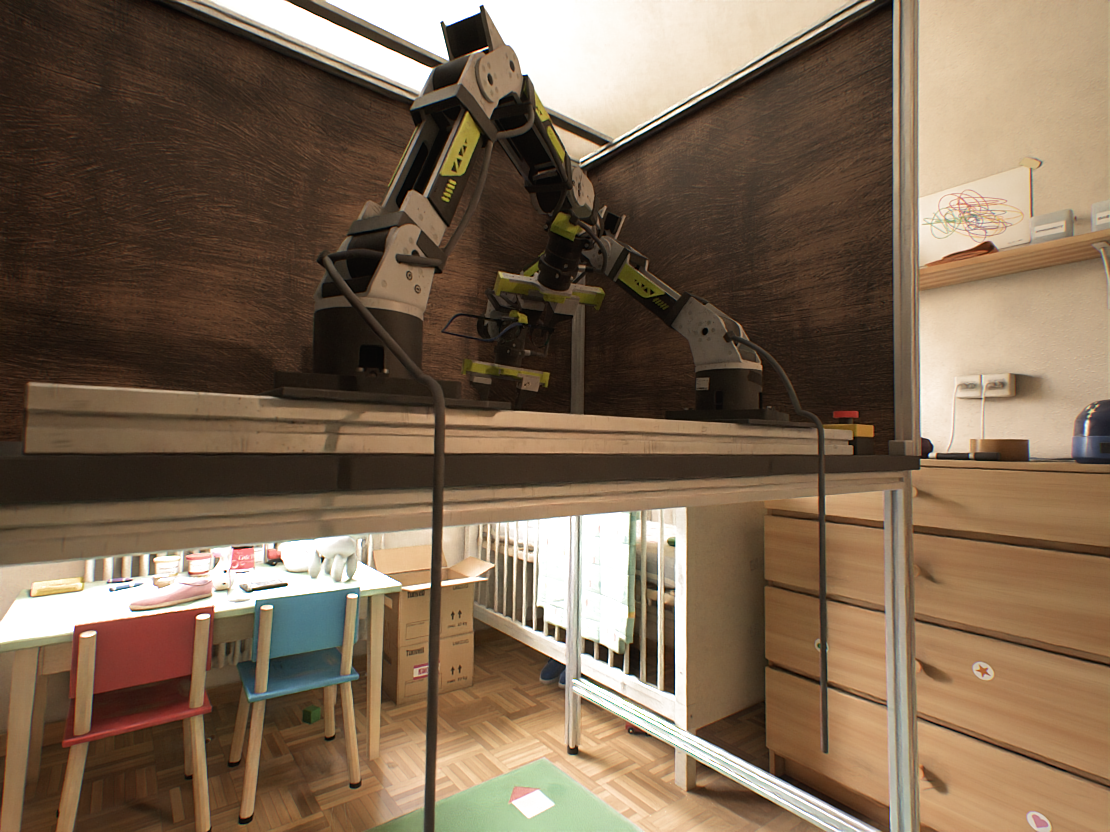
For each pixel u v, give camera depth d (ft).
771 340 4.231
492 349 5.303
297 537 1.312
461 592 7.081
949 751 4.135
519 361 3.917
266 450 1.283
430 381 1.330
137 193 3.693
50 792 4.951
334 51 7.200
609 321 5.601
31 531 1.059
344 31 6.849
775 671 5.213
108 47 3.630
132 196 3.677
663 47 7.020
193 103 3.897
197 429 1.223
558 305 3.132
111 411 1.118
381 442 1.445
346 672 5.142
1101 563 3.548
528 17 6.565
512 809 4.713
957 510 4.143
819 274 3.969
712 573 5.401
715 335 2.729
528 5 6.388
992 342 5.218
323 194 4.402
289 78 4.277
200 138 3.915
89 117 3.560
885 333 3.621
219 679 6.594
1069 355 4.802
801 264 4.075
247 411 1.262
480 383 3.866
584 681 5.572
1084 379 4.723
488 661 7.914
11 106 3.350
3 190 3.317
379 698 5.516
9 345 3.311
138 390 1.146
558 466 1.744
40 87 3.429
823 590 2.346
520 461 1.658
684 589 5.135
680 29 6.718
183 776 5.177
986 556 3.999
